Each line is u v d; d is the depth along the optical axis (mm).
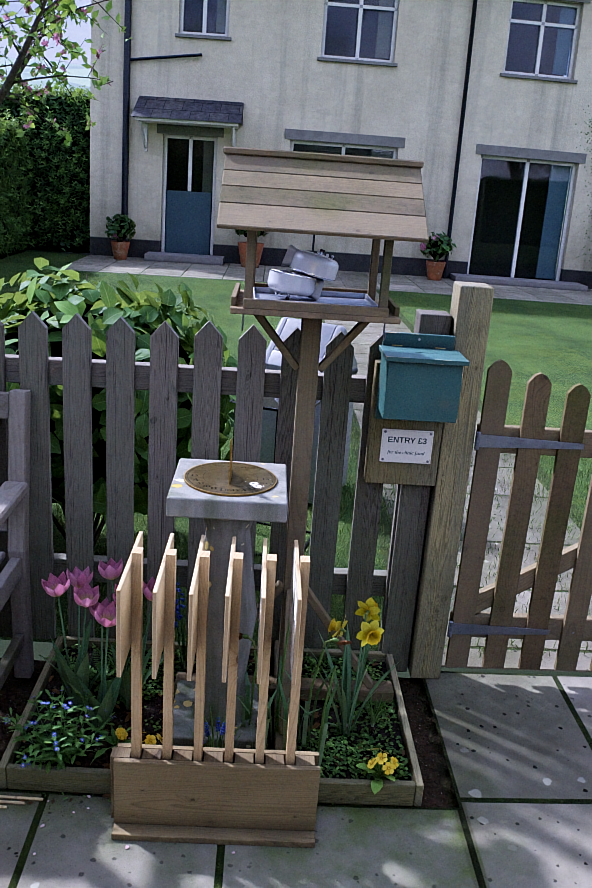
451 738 2362
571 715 2502
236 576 1777
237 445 2436
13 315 2893
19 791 2036
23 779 2030
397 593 2584
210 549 2050
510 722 2451
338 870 1872
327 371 2375
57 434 2736
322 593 2596
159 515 2498
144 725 2256
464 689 2602
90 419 2398
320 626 2632
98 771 2034
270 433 3975
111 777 1915
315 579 2580
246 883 1818
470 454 2411
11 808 1977
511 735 2392
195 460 2154
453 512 2467
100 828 1941
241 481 2017
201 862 1866
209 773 1900
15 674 2485
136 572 1767
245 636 2034
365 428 2431
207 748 1951
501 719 2463
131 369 2357
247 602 2093
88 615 2597
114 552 2532
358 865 1890
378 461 2410
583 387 2357
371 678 2555
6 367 2367
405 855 1928
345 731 2246
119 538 2518
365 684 2414
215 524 2016
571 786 2193
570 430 2397
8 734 2284
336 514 2514
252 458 2450
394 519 2523
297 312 1928
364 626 2083
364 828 2004
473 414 2373
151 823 1941
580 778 2226
